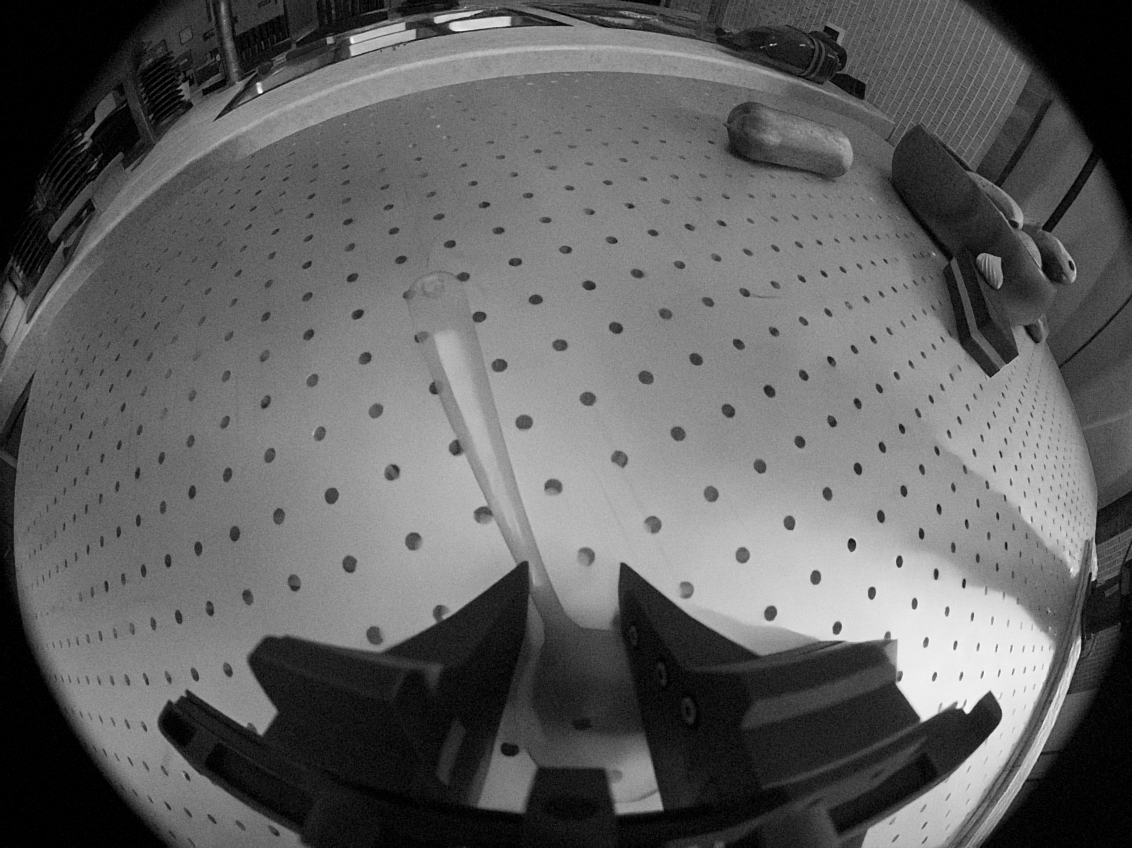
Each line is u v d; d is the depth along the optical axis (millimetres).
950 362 197
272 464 126
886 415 167
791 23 652
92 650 55
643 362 161
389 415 140
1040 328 254
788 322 182
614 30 422
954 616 122
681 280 184
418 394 145
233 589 103
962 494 153
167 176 201
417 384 147
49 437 91
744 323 177
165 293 155
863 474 150
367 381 145
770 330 182
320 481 126
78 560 75
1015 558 137
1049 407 221
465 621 78
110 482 102
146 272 163
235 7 1504
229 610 99
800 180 263
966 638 115
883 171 351
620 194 210
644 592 95
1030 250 176
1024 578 130
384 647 106
